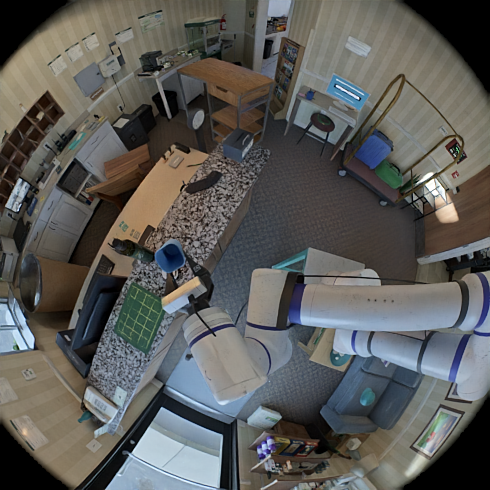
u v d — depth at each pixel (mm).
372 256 1911
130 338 706
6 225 828
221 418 1452
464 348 95
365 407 1085
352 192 2106
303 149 2238
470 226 828
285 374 1605
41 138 834
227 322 309
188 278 783
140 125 1904
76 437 298
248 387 215
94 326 720
